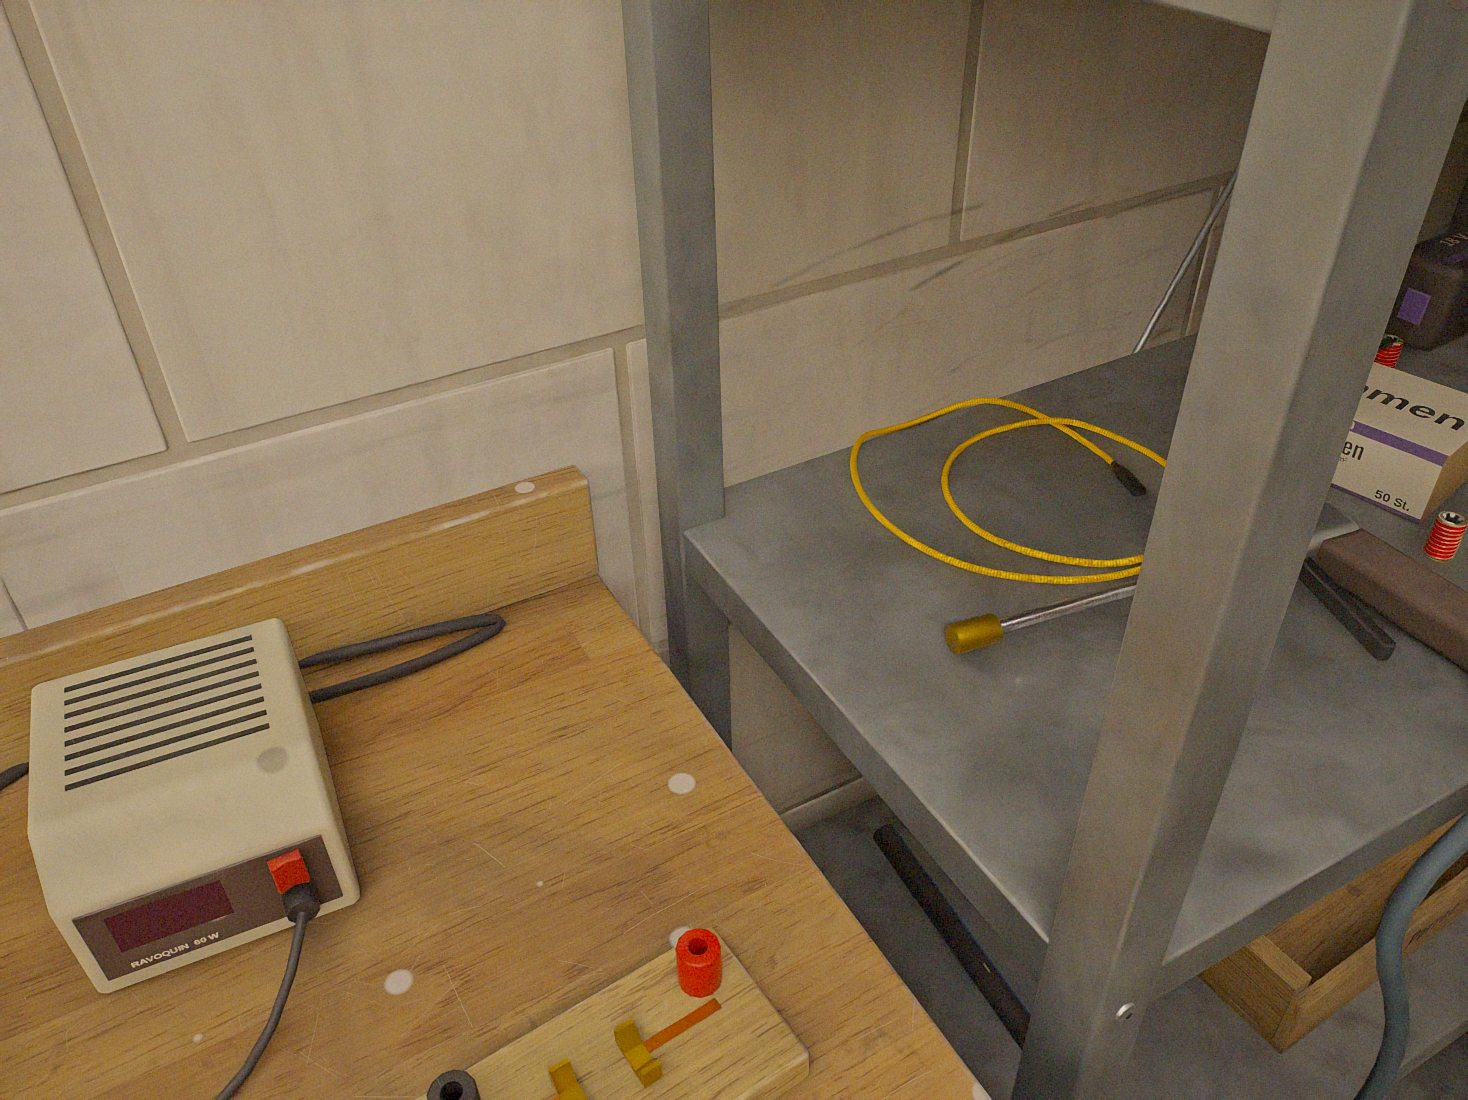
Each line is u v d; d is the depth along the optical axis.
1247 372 0.297
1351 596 0.647
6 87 0.484
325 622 0.631
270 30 0.522
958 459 0.767
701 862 0.538
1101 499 0.727
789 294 0.743
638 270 0.678
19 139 0.496
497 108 0.589
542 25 0.578
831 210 0.723
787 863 0.537
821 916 0.513
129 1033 0.477
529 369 0.679
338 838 0.493
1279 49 0.261
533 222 0.631
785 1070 0.440
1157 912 0.429
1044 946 0.481
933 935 0.917
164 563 0.629
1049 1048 0.501
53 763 0.481
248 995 0.489
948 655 0.616
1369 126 0.249
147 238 0.542
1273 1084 0.816
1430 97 0.252
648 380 0.720
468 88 0.577
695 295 0.624
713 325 0.640
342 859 0.500
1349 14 0.245
